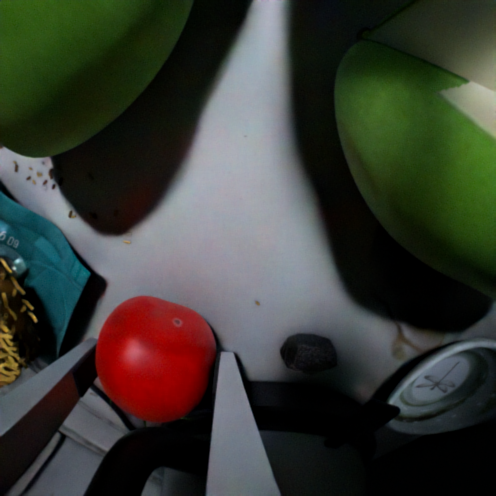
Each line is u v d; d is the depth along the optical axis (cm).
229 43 9.9
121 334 10.4
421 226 6.5
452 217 5.6
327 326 15.1
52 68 5.1
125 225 13.8
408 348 15.4
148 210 13.3
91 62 5.5
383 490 23.5
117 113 8.3
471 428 21.3
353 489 12.3
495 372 14.1
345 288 14.0
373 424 12.7
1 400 7.2
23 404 7.1
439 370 14.9
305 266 13.7
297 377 16.9
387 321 14.6
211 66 10.4
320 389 16.8
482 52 5.3
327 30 9.2
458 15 5.2
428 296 13.7
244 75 10.5
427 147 5.1
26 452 6.9
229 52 10.0
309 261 13.6
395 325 14.7
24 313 12.7
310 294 14.3
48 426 7.7
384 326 14.8
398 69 5.0
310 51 9.7
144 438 10.4
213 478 5.7
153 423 21.4
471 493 19.4
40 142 7.0
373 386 16.9
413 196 6.1
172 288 15.0
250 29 9.5
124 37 5.6
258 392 16.2
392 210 7.1
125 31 5.5
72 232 14.3
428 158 5.2
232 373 11.3
